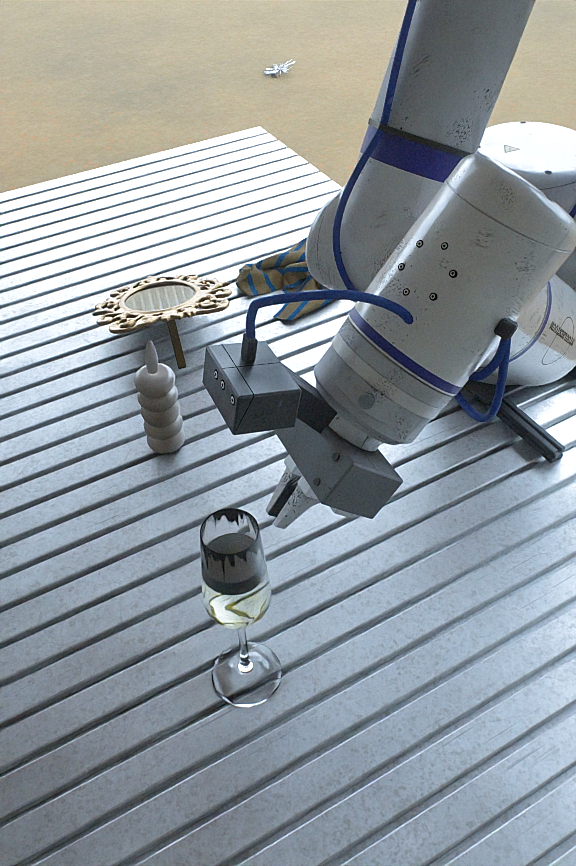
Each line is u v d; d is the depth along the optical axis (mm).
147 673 773
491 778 691
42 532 904
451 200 511
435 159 646
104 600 846
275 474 961
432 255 512
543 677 759
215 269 1298
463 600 824
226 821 671
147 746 732
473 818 668
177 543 888
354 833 661
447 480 946
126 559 873
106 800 686
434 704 742
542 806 673
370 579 848
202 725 733
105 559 874
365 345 538
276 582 846
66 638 803
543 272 513
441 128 635
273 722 739
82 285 1271
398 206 662
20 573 863
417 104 631
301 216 1415
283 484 622
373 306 538
